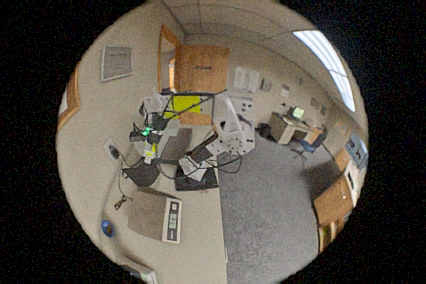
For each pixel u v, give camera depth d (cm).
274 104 221.5
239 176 150.0
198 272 9.8
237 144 20.1
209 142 26.0
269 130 231.8
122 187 33.2
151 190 37.6
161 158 48.2
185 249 19.1
